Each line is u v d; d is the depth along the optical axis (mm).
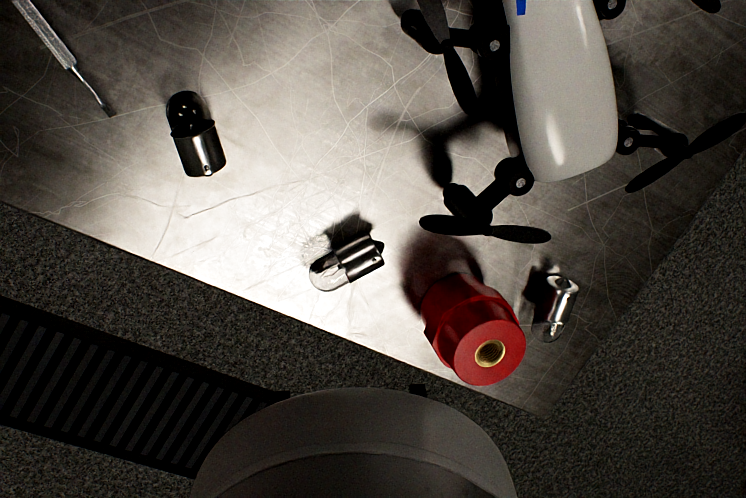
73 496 1459
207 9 321
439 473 163
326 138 356
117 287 1323
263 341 1438
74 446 1419
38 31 302
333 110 352
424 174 376
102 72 320
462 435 205
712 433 1854
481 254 403
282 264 375
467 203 357
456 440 201
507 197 393
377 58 348
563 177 349
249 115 343
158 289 1344
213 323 1397
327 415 202
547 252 413
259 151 350
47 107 320
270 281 377
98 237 346
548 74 326
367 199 374
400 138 366
